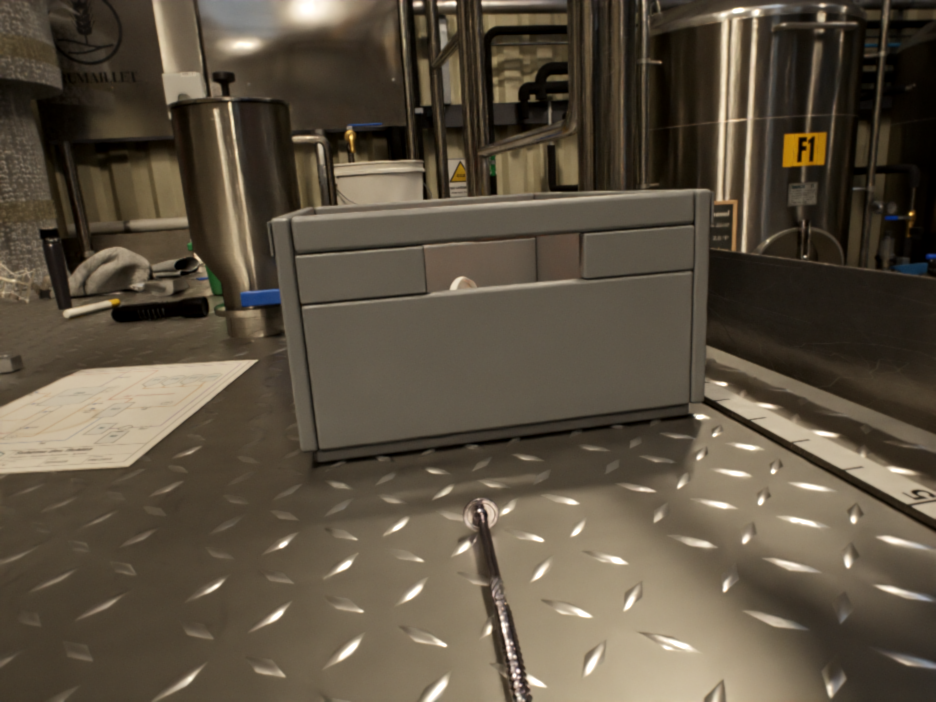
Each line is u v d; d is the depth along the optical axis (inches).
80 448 19.83
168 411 22.89
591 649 10.08
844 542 12.52
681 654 9.86
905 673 9.22
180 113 31.38
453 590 11.78
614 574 11.96
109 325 41.15
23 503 16.45
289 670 10.03
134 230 130.69
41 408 24.19
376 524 14.31
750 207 108.52
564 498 14.82
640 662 9.75
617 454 17.16
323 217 15.92
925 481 14.70
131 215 138.23
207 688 9.77
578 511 14.32
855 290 17.97
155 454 19.17
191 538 14.20
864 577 11.42
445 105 142.01
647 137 110.80
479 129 57.33
